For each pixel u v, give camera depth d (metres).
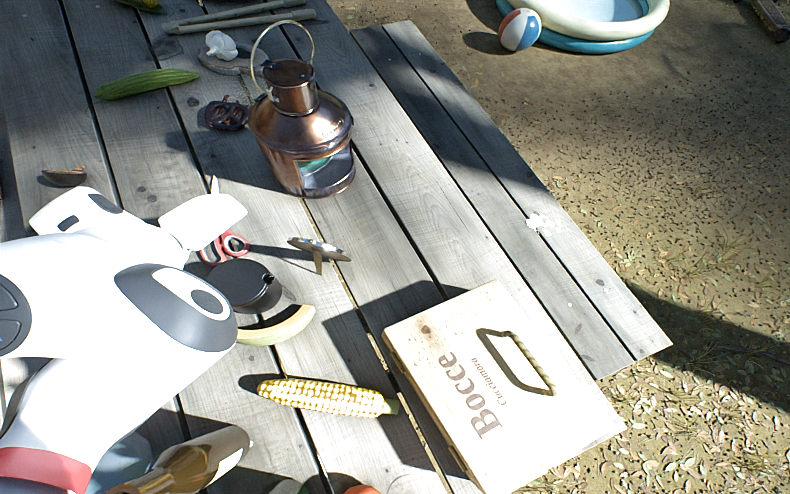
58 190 0.606
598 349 0.881
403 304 0.578
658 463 1.184
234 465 0.433
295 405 0.467
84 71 0.719
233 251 0.615
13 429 0.241
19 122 0.655
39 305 0.207
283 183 0.613
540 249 0.984
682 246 1.554
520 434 0.433
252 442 0.478
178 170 0.643
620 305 0.936
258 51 0.762
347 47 0.819
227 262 0.486
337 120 0.518
